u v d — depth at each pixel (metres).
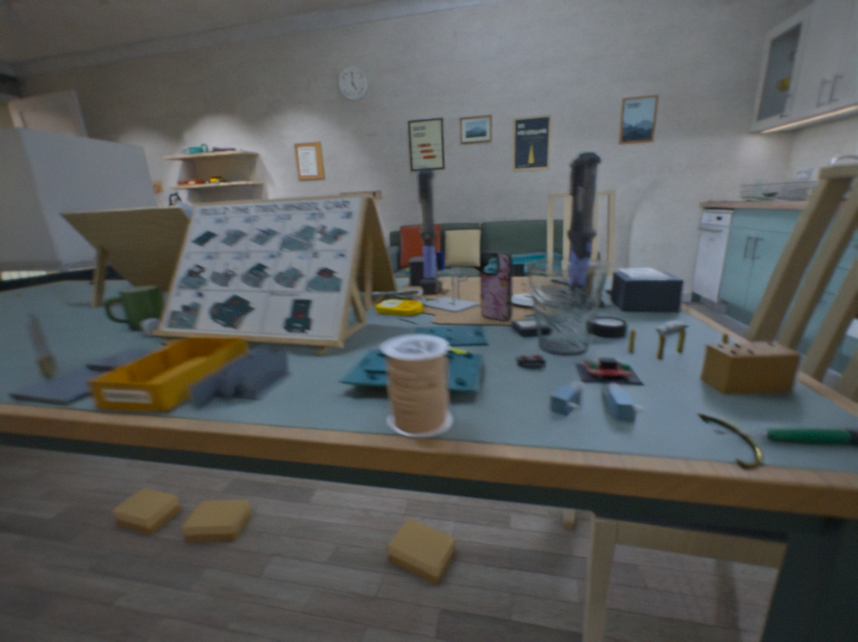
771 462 0.366
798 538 0.429
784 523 0.401
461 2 3.292
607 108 3.314
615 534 0.699
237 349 0.658
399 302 0.958
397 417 0.440
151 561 1.144
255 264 0.793
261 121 3.960
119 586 1.071
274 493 1.398
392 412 0.450
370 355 0.621
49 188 2.473
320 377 0.600
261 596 1.024
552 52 3.279
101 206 2.799
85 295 1.366
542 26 3.241
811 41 2.519
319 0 3.291
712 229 3.212
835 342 0.702
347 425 0.463
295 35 3.657
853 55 2.210
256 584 1.058
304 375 0.611
